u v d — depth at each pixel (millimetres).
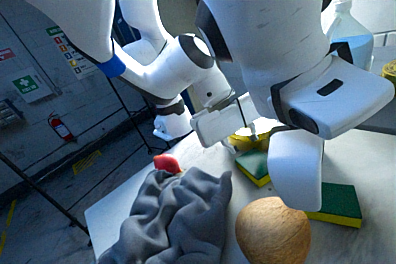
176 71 384
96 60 318
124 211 525
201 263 285
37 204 2601
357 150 439
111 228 489
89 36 267
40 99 2866
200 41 401
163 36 630
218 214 357
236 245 352
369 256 277
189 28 1535
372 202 336
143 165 2538
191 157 635
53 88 2933
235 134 542
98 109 3395
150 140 3114
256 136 483
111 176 2574
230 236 369
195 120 457
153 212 419
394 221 303
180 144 732
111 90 3457
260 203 292
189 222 351
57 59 2883
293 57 161
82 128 3310
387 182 357
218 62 1810
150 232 379
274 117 204
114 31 3265
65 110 3094
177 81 400
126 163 2737
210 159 592
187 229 349
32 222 2289
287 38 151
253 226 264
